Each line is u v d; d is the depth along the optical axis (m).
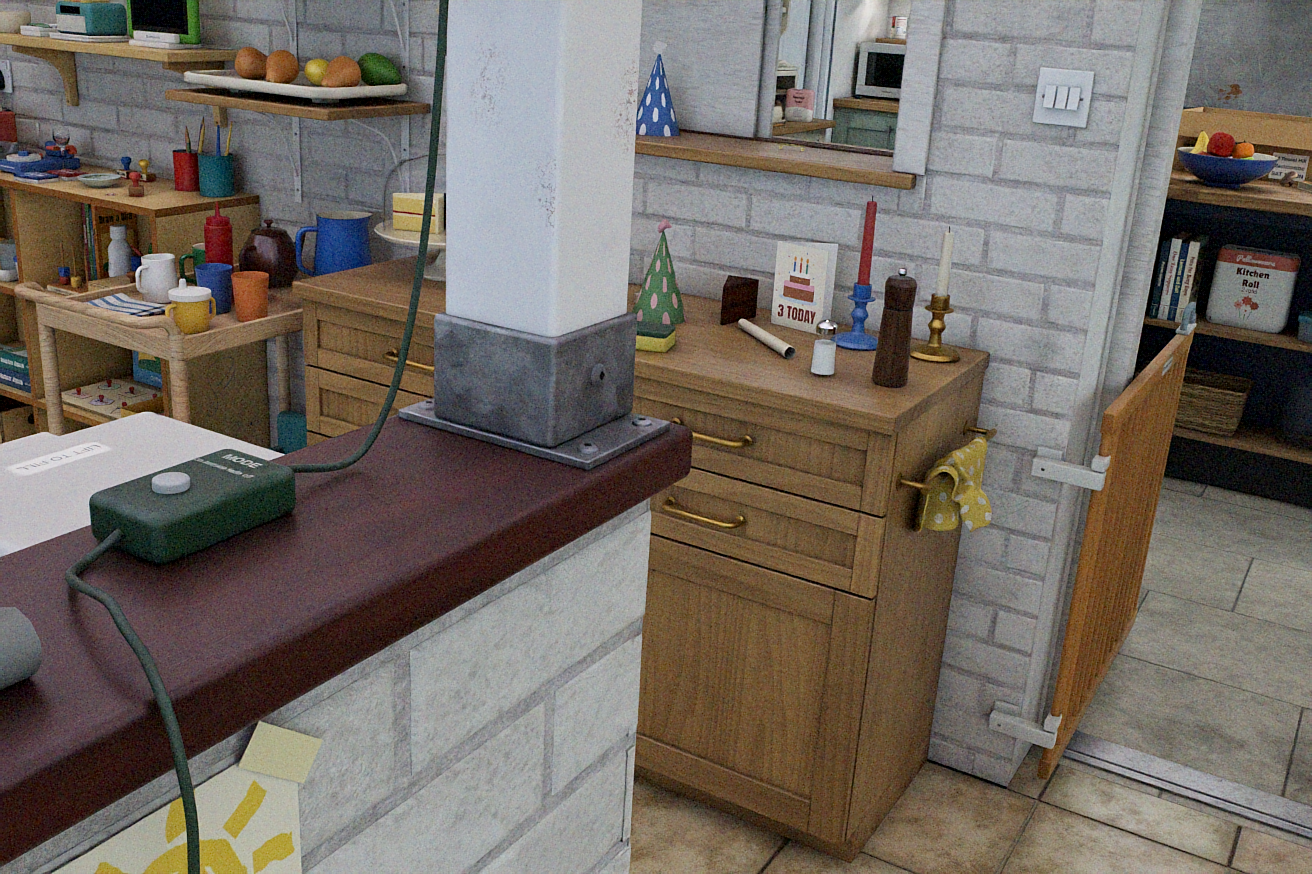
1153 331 4.137
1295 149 3.956
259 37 2.877
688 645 2.134
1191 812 2.328
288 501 0.550
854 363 2.054
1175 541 3.536
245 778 0.472
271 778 0.485
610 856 0.767
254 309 2.479
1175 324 3.864
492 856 0.647
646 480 0.663
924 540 2.088
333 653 0.479
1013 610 2.277
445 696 0.575
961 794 2.344
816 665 2.010
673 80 2.573
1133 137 2.071
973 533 2.277
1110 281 2.166
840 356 2.089
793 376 1.964
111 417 3.082
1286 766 2.490
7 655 0.401
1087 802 2.341
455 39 0.607
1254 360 3.998
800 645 2.017
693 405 1.998
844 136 6.284
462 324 0.645
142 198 2.881
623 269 0.664
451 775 0.595
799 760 2.075
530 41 0.585
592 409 0.661
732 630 2.079
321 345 2.412
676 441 0.683
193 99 2.608
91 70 3.214
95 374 3.324
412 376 2.298
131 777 0.407
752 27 2.454
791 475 1.937
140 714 0.406
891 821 2.256
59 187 2.960
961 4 2.051
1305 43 5.662
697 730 2.171
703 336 2.160
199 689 0.424
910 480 1.948
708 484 2.021
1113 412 2.084
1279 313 3.792
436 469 0.616
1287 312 3.800
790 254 2.217
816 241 2.294
